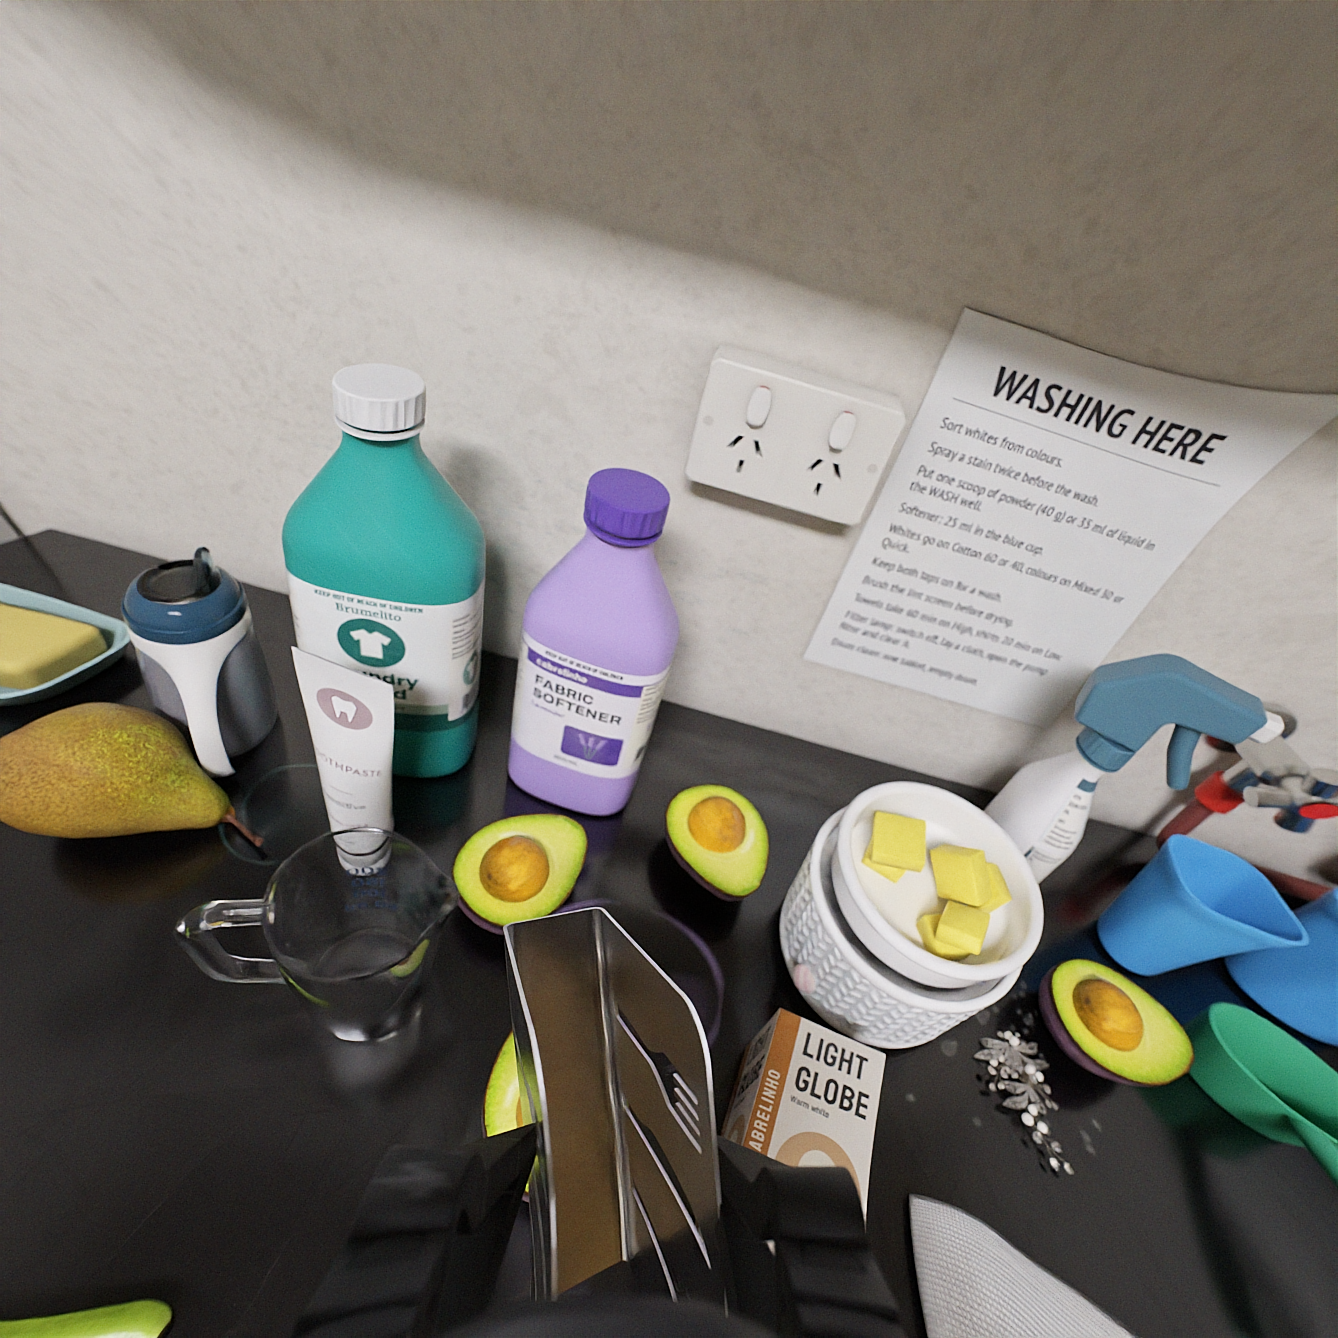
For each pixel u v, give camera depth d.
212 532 0.567
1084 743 0.434
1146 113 0.326
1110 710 0.410
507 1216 0.180
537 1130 0.197
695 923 0.461
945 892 0.411
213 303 0.442
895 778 0.601
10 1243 0.313
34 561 0.557
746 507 0.479
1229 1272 0.400
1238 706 0.375
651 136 0.350
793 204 0.360
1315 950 0.482
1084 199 0.341
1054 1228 0.381
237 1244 0.310
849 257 0.372
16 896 0.385
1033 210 0.346
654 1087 0.234
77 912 0.382
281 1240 0.311
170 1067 0.341
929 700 0.565
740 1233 0.179
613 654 0.396
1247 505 0.424
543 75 0.342
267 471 0.520
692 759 0.563
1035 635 0.506
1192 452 0.405
